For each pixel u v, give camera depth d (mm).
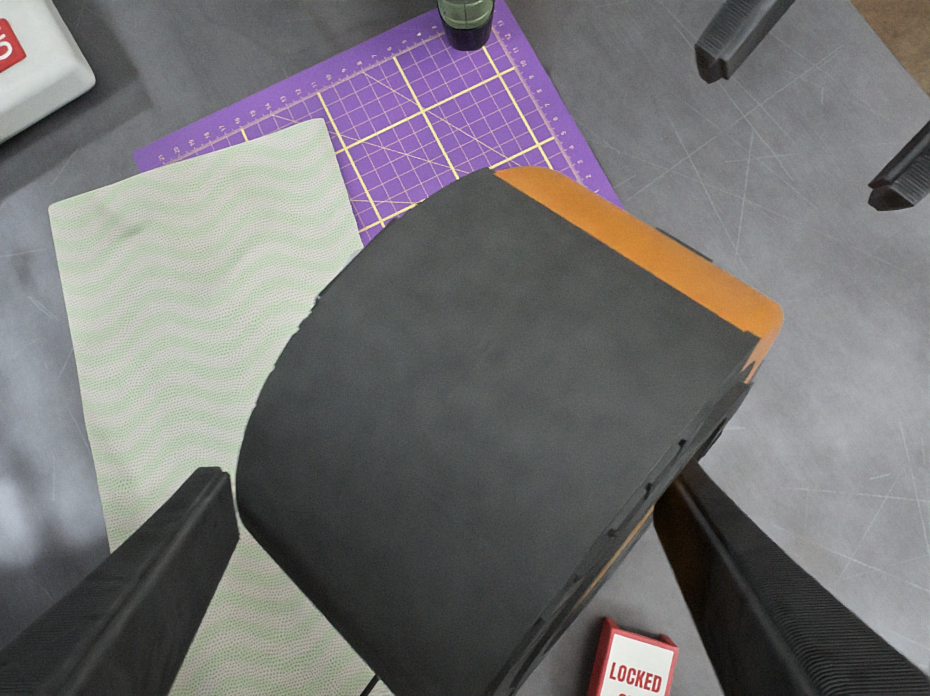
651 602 337
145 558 72
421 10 407
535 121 386
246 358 366
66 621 63
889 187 80
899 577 333
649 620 336
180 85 406
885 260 363
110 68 411
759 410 352
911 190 79
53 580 355
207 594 84
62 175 399
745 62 389
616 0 401
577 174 378
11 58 373
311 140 386
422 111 390
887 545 336
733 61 88
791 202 372
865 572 334
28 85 375
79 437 369
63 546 358
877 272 362
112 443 364
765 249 368
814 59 387
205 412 363
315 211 380
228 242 379
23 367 378
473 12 360
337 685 334
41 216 395
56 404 373
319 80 398
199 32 412
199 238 380
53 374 376
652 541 342
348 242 373
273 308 371
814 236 367
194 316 372
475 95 391
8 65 374
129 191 390
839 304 360
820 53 387
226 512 92
